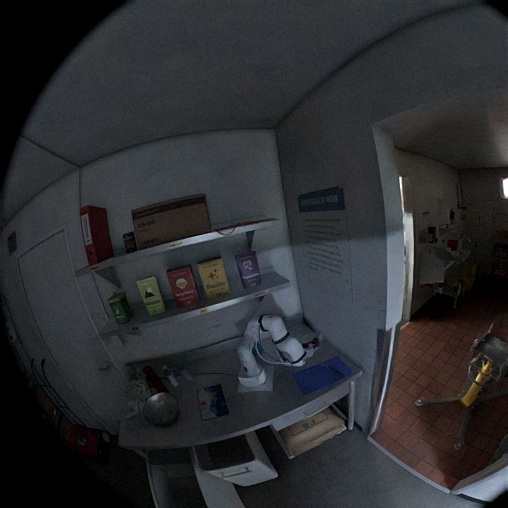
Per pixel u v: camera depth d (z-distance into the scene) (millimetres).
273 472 660
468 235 3306
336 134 716
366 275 787
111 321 691
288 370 1010
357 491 530
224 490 408
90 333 671
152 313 797
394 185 644
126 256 640
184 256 1035
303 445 886
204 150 991
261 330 808
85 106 195
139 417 500
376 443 948
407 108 417
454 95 278
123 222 798
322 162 850
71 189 514
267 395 827
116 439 518
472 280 2672
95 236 561
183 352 1058
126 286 843
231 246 1180
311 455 938
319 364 1028
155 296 807
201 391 819
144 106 461
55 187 404
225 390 852
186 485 317
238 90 633
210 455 605
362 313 861
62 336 478
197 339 1120
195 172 991
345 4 187
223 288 996
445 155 2076
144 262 902
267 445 1048
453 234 2880
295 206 1192
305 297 1390
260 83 617
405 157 1975
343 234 855
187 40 233
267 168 1219
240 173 1135
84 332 636
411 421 1056
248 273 1062
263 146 1176
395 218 666
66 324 528
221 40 293
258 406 752
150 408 561
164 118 634
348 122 637
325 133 771
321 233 1007
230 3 141
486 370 827
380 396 889
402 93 405
